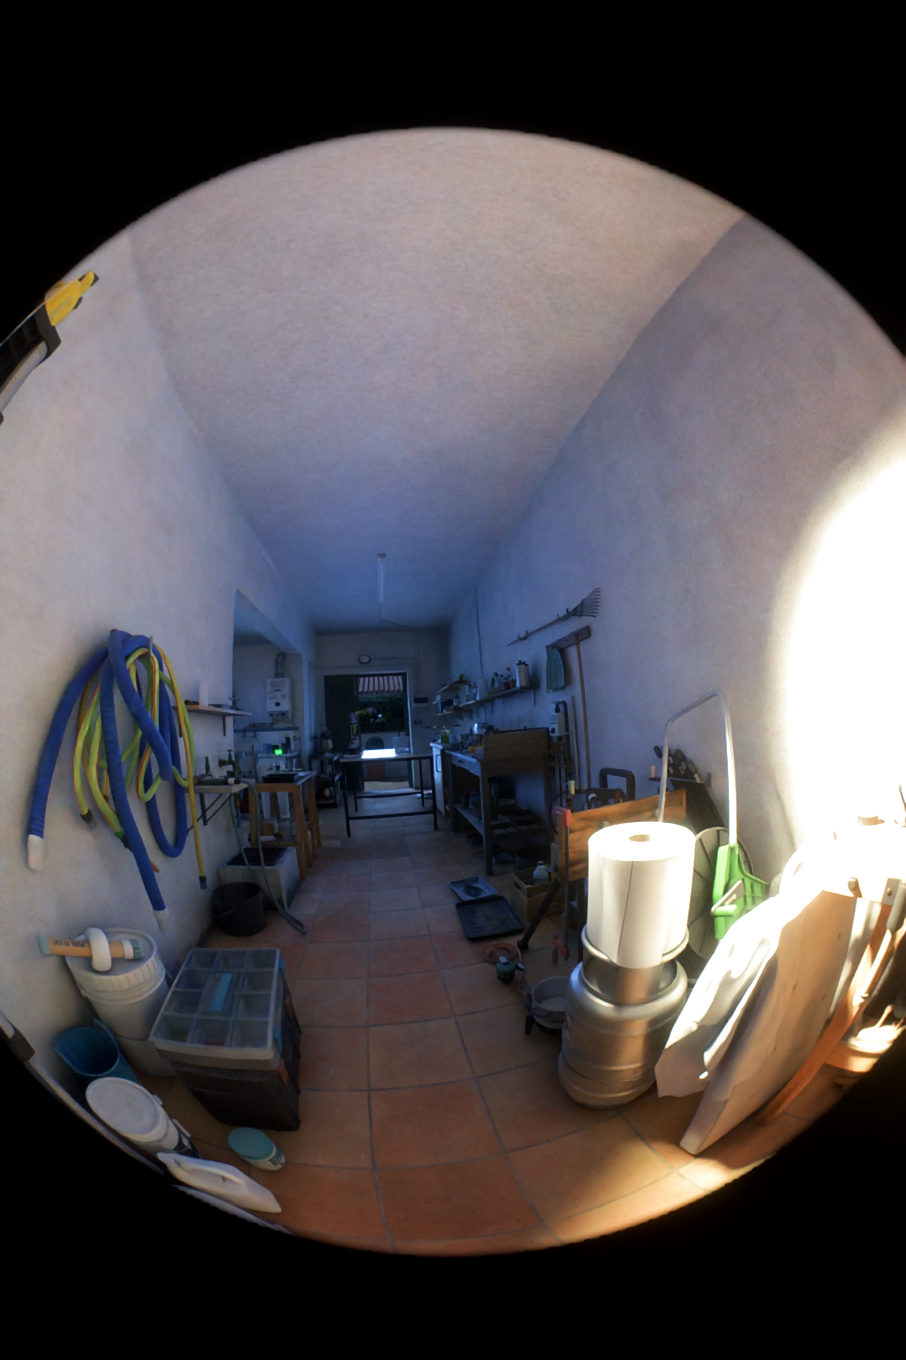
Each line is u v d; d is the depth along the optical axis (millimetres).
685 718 1332
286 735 4487
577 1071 532
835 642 652
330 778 5061
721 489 982
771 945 316
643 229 383
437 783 4321
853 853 276
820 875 400
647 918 529
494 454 2082
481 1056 786
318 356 1176
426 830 3663
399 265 738
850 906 360
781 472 706
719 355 705
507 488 2476
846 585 584
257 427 1560
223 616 2218
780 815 843
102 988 433
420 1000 1110
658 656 1484
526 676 2844
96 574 905
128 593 1136
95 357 452
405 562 3688
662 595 1419
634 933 531
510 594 3268
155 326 647
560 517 2197
